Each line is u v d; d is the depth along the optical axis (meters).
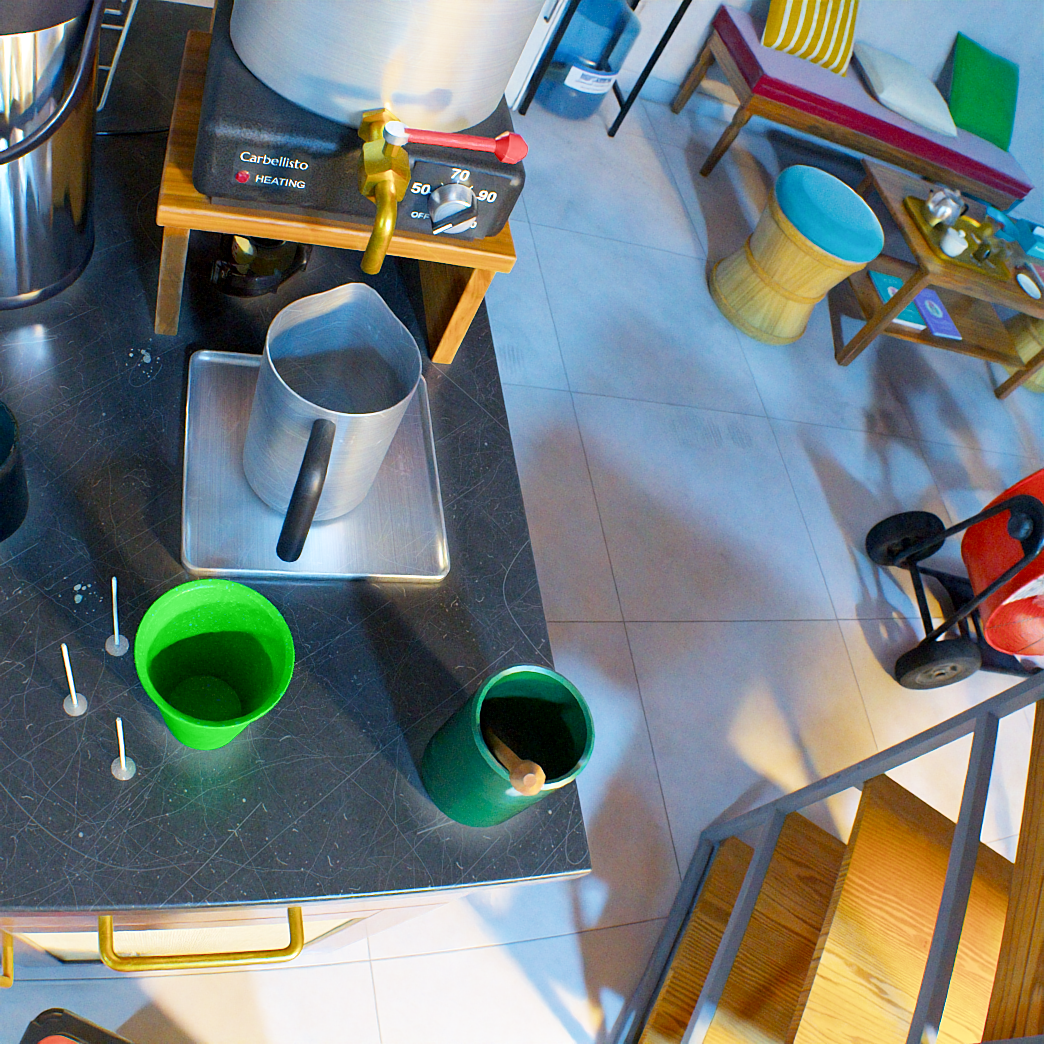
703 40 2.904
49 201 0.555
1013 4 2.844
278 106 0.519
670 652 1.849
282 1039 1.203
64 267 0.619
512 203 0.594
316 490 0.508
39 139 0.479
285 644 0.468
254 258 0.709
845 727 1.927
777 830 1.423
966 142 3.021
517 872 0.556
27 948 0.770
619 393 2.189
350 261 0.776
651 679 1.796
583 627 1.798
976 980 1.156
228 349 0.677
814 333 2.680
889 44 2.985
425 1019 1.298
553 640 1.755
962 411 2.817
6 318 0.612
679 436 2.193
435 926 1.384
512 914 1.442
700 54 2.956
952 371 2.927
